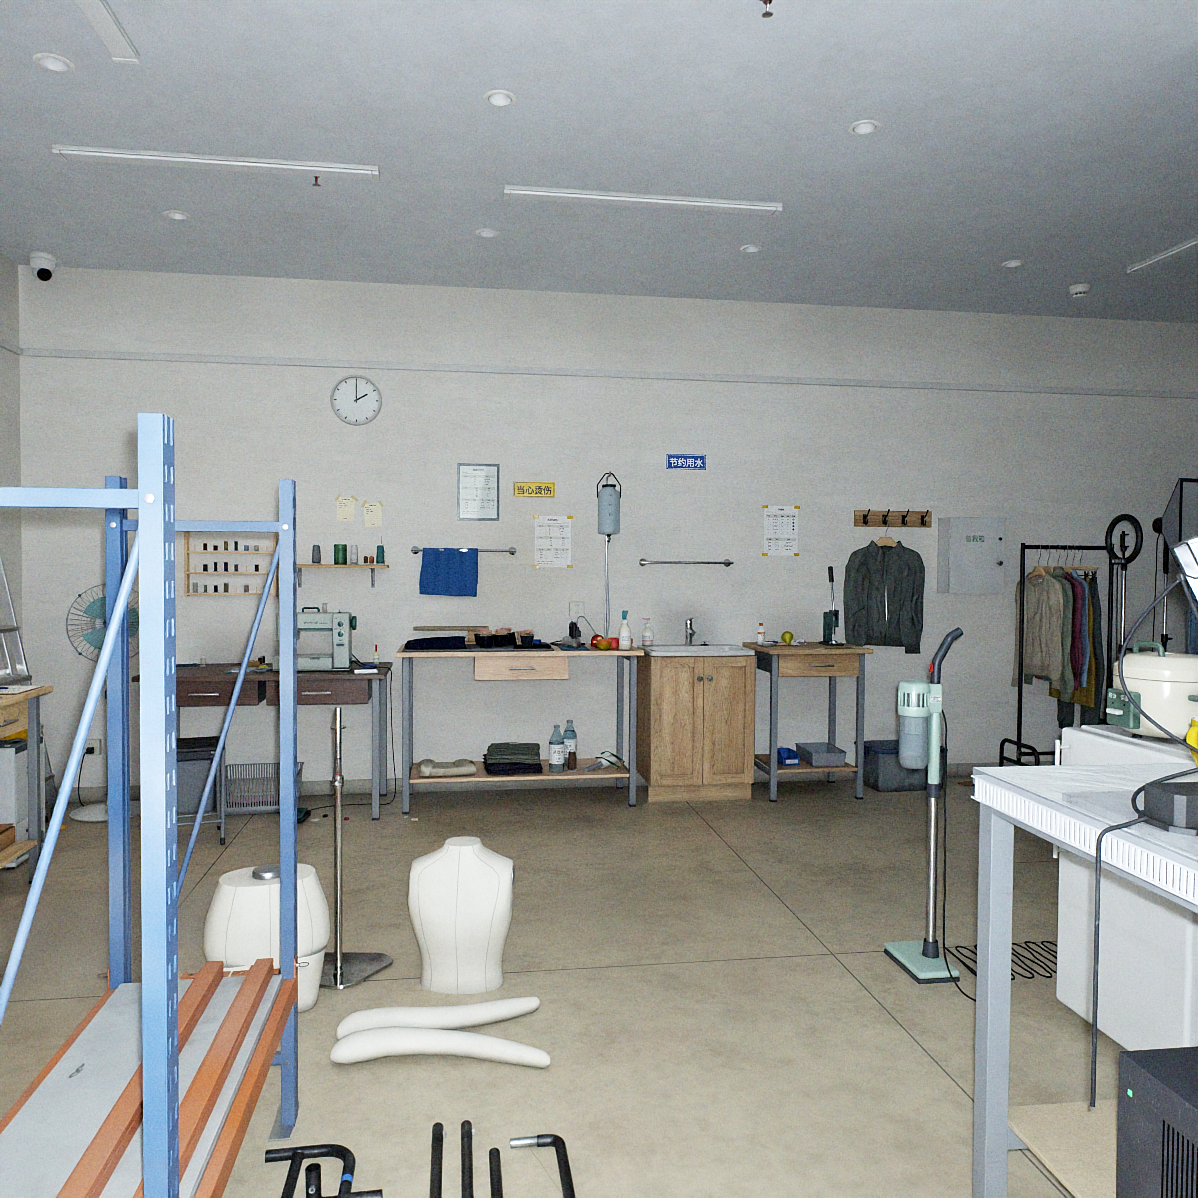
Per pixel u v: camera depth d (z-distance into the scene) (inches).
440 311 208.47
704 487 218.57
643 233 174.32
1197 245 175.29
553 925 133.45
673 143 136.97
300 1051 98.64
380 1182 77.88
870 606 223.43
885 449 224.86
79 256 189.63
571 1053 98.60
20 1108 64.57
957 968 120.06
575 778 196.98
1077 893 104.40
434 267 195.19
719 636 220.18
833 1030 103.84
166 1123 47.83
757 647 209.01
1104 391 231.93
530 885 149.97
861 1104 89.61
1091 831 56.76
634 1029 103.77
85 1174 54.64
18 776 156.59
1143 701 97.71
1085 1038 102.44
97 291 197.89
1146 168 144.48
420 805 198.98
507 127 132.29
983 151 138.94
